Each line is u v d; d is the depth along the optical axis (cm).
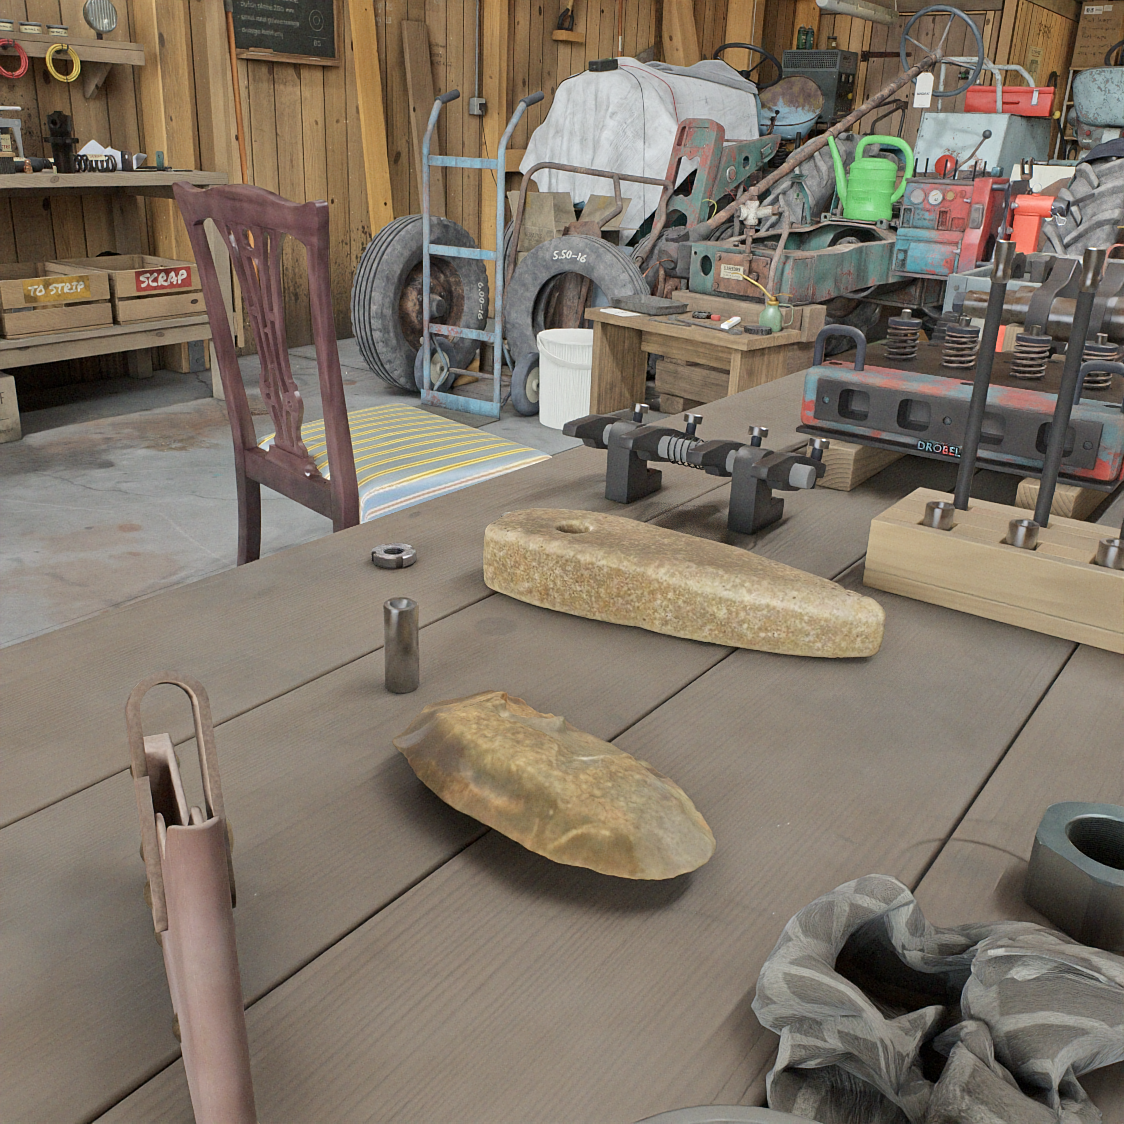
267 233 197.7
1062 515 80.0
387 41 551.3
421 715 49.6
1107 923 38.9
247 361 513.7
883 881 35.6
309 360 521.1
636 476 84.4
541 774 42.3
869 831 45.5
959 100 840.5
